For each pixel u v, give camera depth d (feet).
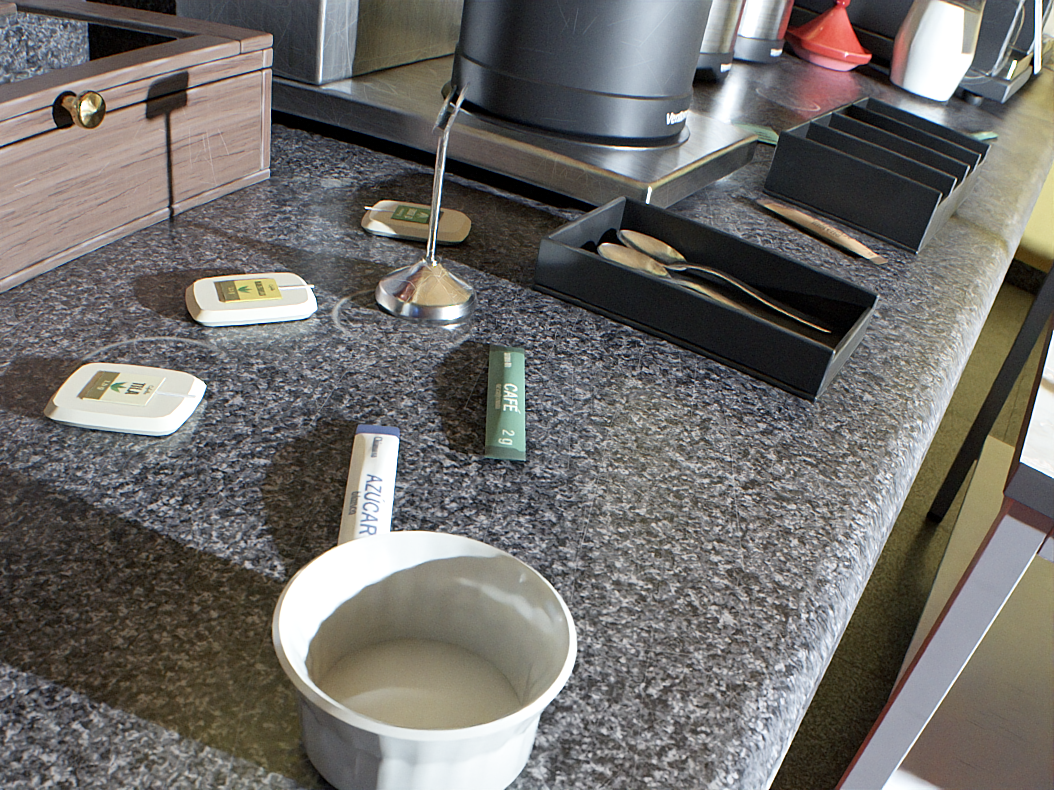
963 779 4.209
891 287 1.940
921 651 2.759
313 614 0.869
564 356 1.451
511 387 1.323
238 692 0.928
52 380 1.200
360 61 1.913
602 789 0.939
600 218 1.654
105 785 0.835
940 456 7.582
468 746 0.793
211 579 1.016
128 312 1.338
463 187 1.855
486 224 1.742
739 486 1.310
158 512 1.068
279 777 0.877
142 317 1.334
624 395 1.407
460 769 0.833
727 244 1.693
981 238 2.360
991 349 9.369
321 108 1.883
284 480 1.141
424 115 1.816
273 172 1.768
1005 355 9.357
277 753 0.893
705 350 1.530
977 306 2.022
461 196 1.819
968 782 4.204
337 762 0.844
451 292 1.443
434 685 0.954
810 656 1.143
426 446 1.234
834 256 1.990
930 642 2.692
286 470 1.154
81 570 0.990
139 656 0.932
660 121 1.871
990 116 3.728
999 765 4.312
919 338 1.788
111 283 1.388
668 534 1.209
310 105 1.887
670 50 1.747
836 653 5.745
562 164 1.774
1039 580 5.351
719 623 1.121
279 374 1.287
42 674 0.896
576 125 1.813
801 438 1.429
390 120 1.845
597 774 0.949
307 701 0.783
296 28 1.768
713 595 1.151
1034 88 4.825
